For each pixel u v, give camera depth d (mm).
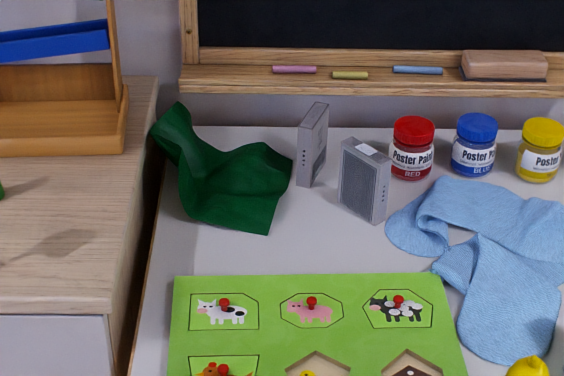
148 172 1173
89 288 858
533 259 1028
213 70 1195
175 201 1109
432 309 955
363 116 1281
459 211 1086
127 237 948
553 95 1179
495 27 1190
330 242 1051
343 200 1105
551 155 1133
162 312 947
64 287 858
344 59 1205
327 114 1138
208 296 954
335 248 1042
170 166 1172
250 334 909
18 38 1072
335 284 974
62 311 854
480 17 1181
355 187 1077
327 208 1105
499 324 940
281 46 1201
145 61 1222
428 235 1061
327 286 971
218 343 897
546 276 1005
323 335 910
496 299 957
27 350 888
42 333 874
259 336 907
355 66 1215
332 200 1119
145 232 1150
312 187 1141
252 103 1265
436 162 1196
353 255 1033
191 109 1269
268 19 1177
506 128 1298
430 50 1207
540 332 931
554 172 1153
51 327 870
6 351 888
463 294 983
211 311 935
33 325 868
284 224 1077
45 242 913
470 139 1132
